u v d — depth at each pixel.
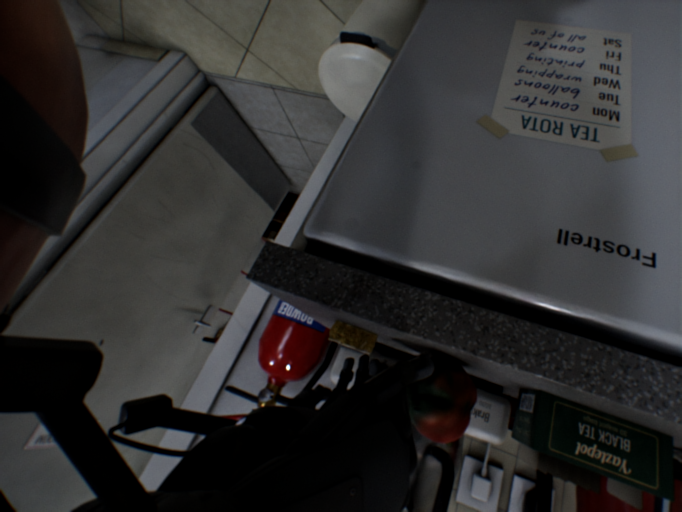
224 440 0.193
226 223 1.809
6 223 0.071
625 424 0.312
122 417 0.216
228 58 1.368
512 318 0.267
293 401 0.282
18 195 0.067
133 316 1.436
